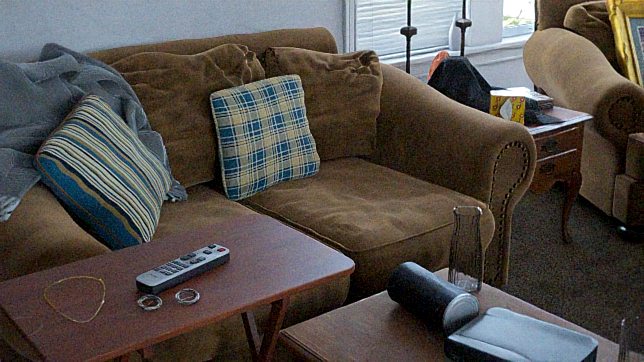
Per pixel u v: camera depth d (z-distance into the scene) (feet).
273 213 7.797
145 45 8.818
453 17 12.379
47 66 7.221
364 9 11.237
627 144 10.069
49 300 4.579
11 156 6.345
